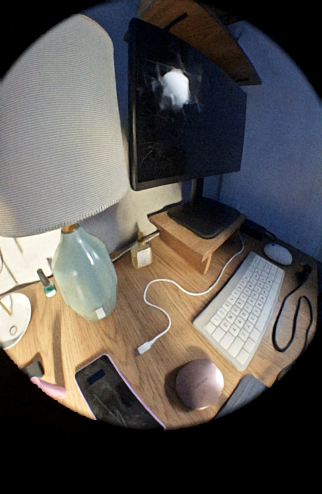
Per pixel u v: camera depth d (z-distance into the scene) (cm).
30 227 7.9
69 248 17.1
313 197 33.1
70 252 17.0
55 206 8.6
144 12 14.4
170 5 11.9
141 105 18.9
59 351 15.4
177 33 19.9
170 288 29.3
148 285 29.7
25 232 7.8
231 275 31.1
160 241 44.4
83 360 15.2
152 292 28.4
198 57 20.9
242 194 60.4
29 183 7.2
